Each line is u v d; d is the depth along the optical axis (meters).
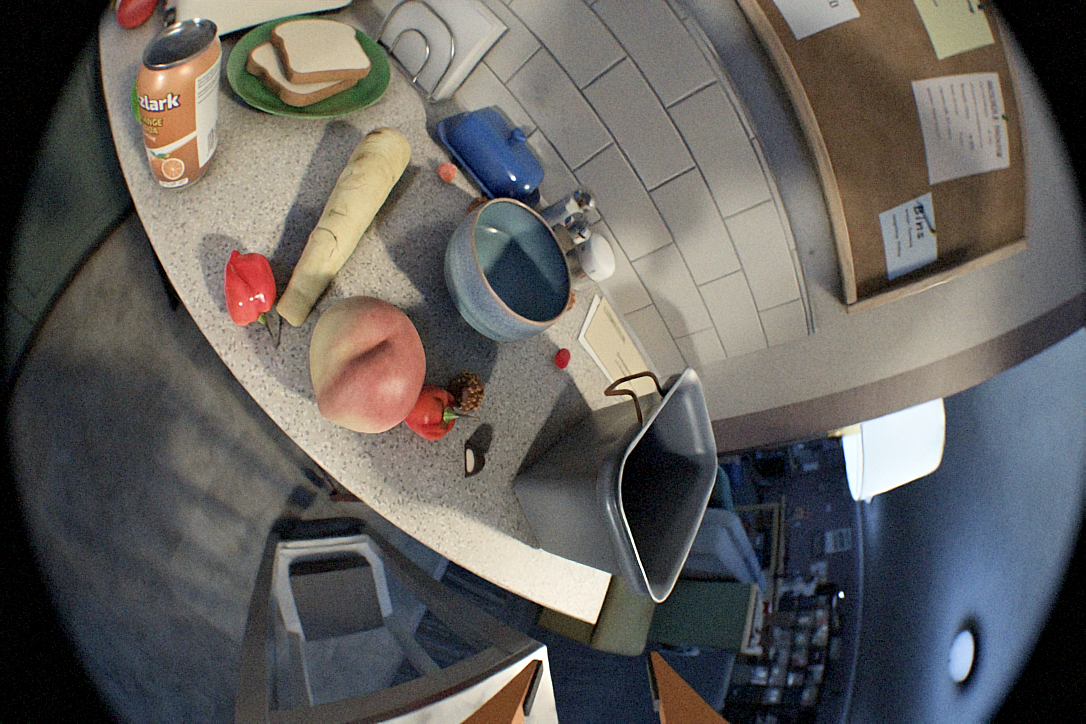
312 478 0.779
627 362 0.496
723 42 0.206
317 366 0.147
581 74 0.288
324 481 0.806
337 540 0.687
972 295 0.170
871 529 2.904
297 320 0.168
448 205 0.305
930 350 0.270
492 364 0.306
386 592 0.738
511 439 0.303
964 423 0.705
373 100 0.229
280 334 0.168
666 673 0.081
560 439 0.352
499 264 0.320
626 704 1.498
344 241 0.188
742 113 0.249
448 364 0.270
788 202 0.295
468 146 0.312
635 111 0.300
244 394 0.662
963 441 0.705
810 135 0.218
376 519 0.901
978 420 0.553
